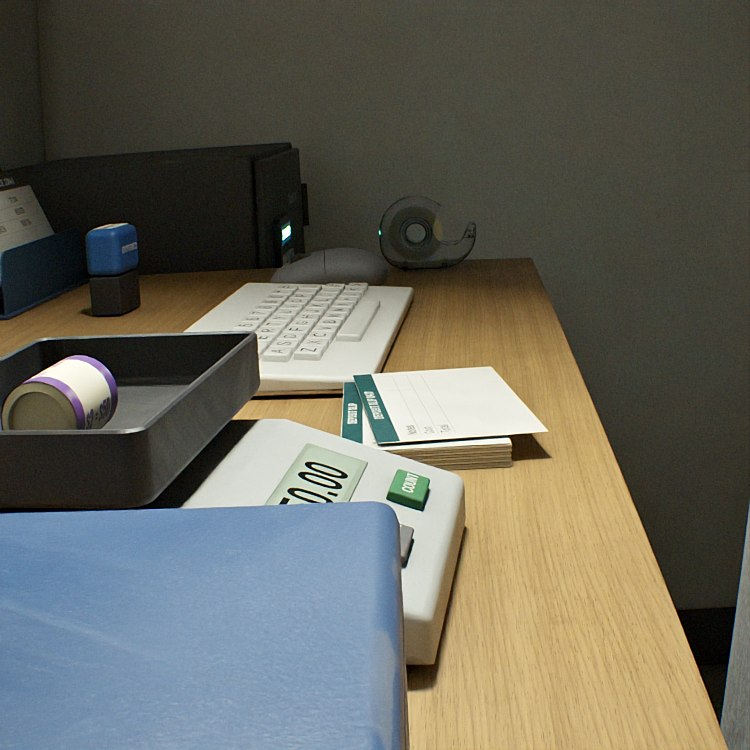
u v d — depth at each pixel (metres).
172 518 0.304
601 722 0.372
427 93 1.915
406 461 0.546
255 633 0.235
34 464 0.403
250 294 1.100
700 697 0.382
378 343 0.900
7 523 0.305
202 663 0.223
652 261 1.944
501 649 0.428
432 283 1.251
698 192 1.917
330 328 0.925
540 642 0.432
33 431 0.402
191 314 1.147
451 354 0.913
